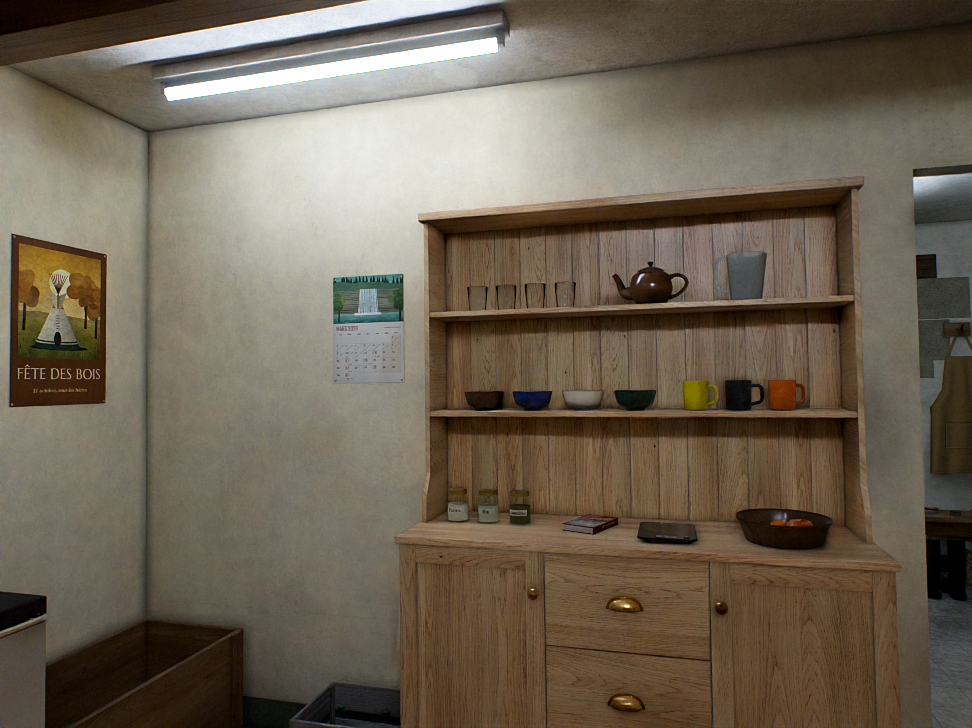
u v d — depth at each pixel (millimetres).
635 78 2350
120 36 1876
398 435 2548
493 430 2429
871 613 1719
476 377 2453
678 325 2267
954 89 2085
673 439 2260
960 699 2834
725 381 2129
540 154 2433
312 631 2619
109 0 1764
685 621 1832
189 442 2798
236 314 2756
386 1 1927
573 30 2099
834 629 1741
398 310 2561
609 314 2285
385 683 2531
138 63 2280
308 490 2643
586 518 2183
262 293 2726
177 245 2845
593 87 2389
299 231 2689
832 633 1742
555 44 2185
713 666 1809
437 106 2546
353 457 2595
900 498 2090
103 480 2636
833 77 2179
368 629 2556
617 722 1872
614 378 2319
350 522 2590
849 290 2011
